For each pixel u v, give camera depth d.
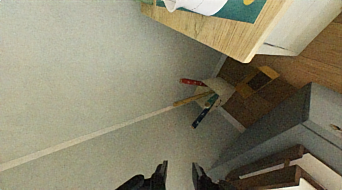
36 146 0.510
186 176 0.605
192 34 0.204
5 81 0.318
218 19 0.156
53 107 0.440
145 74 0.602
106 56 0.429
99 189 0.482
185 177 0.600
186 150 0.722
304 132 0.240
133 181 0.090
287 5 0.105
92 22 0.342
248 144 0.433
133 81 0.586
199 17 0.182
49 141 0.532
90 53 0.392
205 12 0.149
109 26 0.373
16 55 0.298
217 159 0.727
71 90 0.437
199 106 1.130
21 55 0.303
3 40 0.271
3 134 0.402
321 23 0.372
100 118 0.624
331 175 0.214
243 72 0.916
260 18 0.117
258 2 0.115
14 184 0.435
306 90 0.487
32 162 0.497
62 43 0.334
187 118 0.953
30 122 0.428
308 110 0.274
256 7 0.117
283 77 0.715
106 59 0.436
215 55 0.893
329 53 0.549
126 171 0.556
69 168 0.512
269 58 0.751
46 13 0.281
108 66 0.459
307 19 0.231
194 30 0.198
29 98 0.377
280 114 0.463
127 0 0.356
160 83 0.726
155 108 0.898
